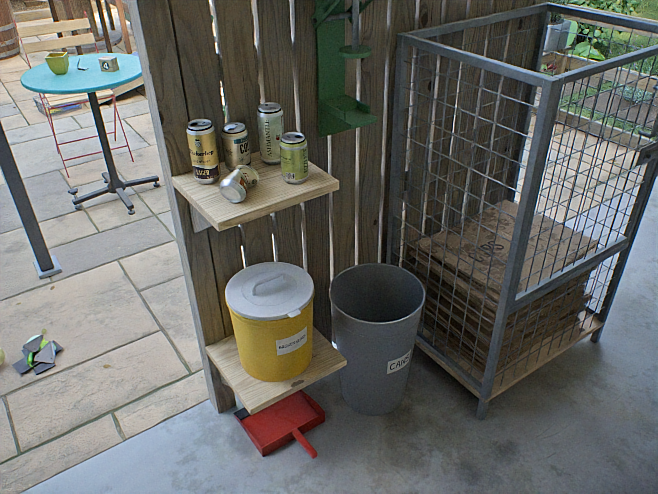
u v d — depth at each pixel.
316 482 1.724
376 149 1.786
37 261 2.573
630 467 1.744
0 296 2.505
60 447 1.849
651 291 2.440
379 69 1.642
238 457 1.802
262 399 1.580
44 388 2.060
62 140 3.916
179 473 1.759
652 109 4.296
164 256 2.735
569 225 2.885
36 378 2.099
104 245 2.823
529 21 1.926
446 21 1.703
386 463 1.773
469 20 1.704
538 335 2.001
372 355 1.725
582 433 1.850
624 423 1.879
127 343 2.249
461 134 1.987
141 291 2.521
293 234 1.751
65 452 1.833
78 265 2.687
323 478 1.735
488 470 1.746
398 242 2.069
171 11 1.238
